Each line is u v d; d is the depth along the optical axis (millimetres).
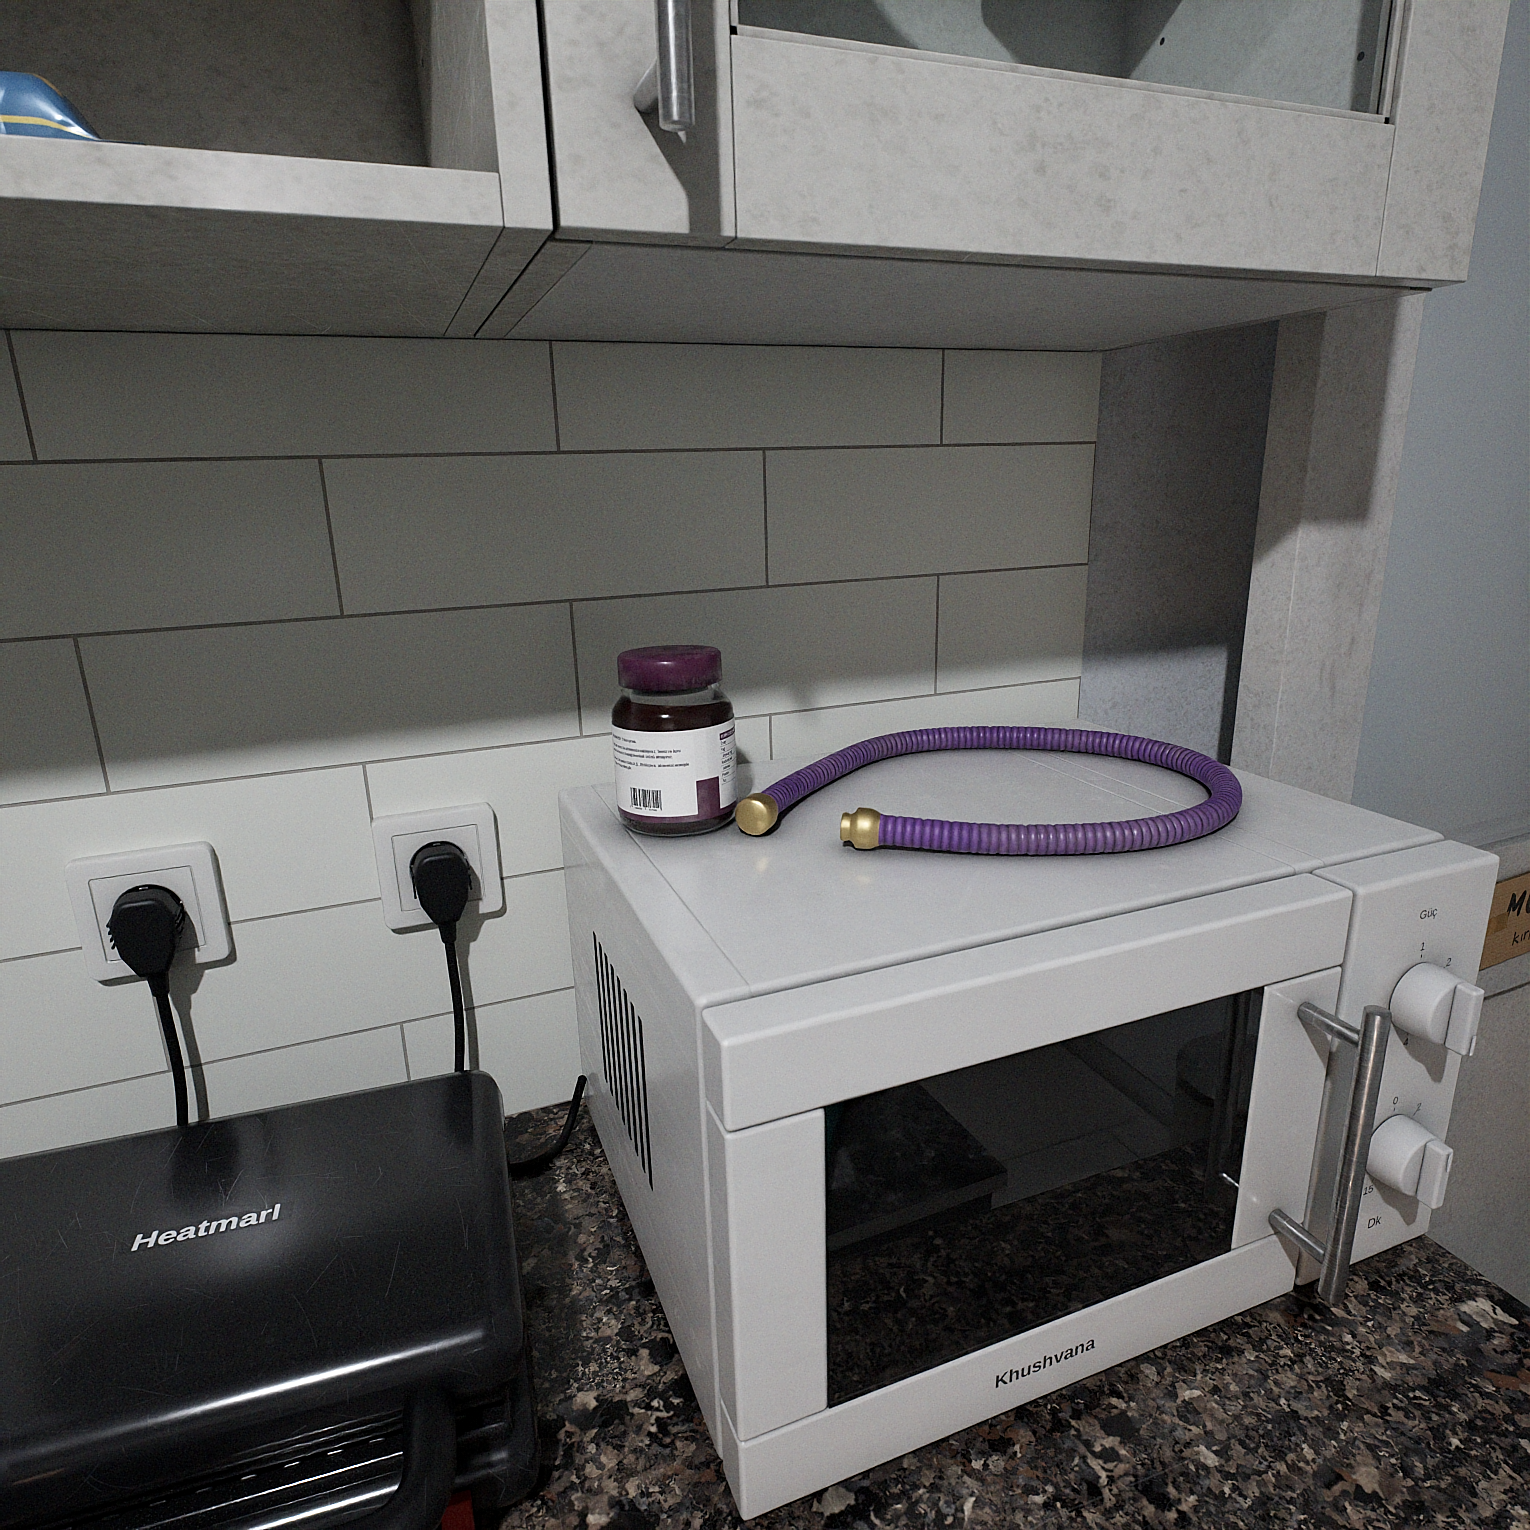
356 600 640
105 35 508
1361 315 717
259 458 600
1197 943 467
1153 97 439
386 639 653
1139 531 867
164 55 518
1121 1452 495
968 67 405
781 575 745
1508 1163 1150
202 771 632
